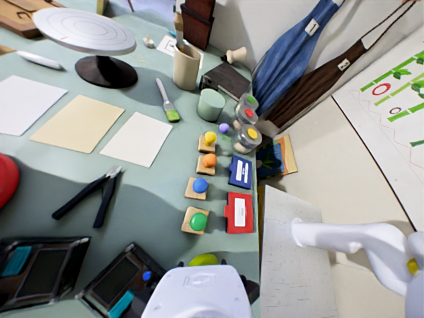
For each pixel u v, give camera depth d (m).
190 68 0.345
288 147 1.182
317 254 0.488
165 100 0.332
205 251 0.232
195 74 0.374
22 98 0.190
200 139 0.323
